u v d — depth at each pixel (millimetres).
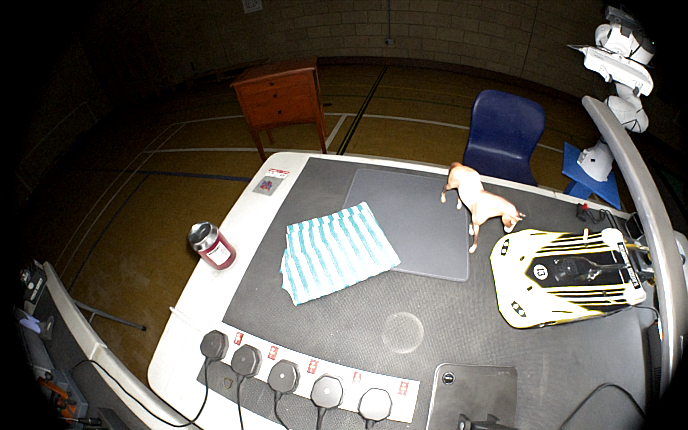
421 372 325
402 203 540
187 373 331
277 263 469
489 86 2901
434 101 2486
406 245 471
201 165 2038
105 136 3835
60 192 2534
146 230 1568
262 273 457
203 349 311
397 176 598
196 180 1892
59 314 369
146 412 266
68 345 315
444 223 497
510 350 323
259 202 588
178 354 352
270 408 299
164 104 3994
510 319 301
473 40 2734
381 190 570
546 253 327
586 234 319
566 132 2111
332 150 1944
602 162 646
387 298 410
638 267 303
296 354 328
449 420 261
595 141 2026
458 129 2072
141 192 1918
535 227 472
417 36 2972
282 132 2226
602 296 255
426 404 292
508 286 328
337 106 2497
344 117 2306
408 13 2691
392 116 2265
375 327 380
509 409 252
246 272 460
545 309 271
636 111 420
